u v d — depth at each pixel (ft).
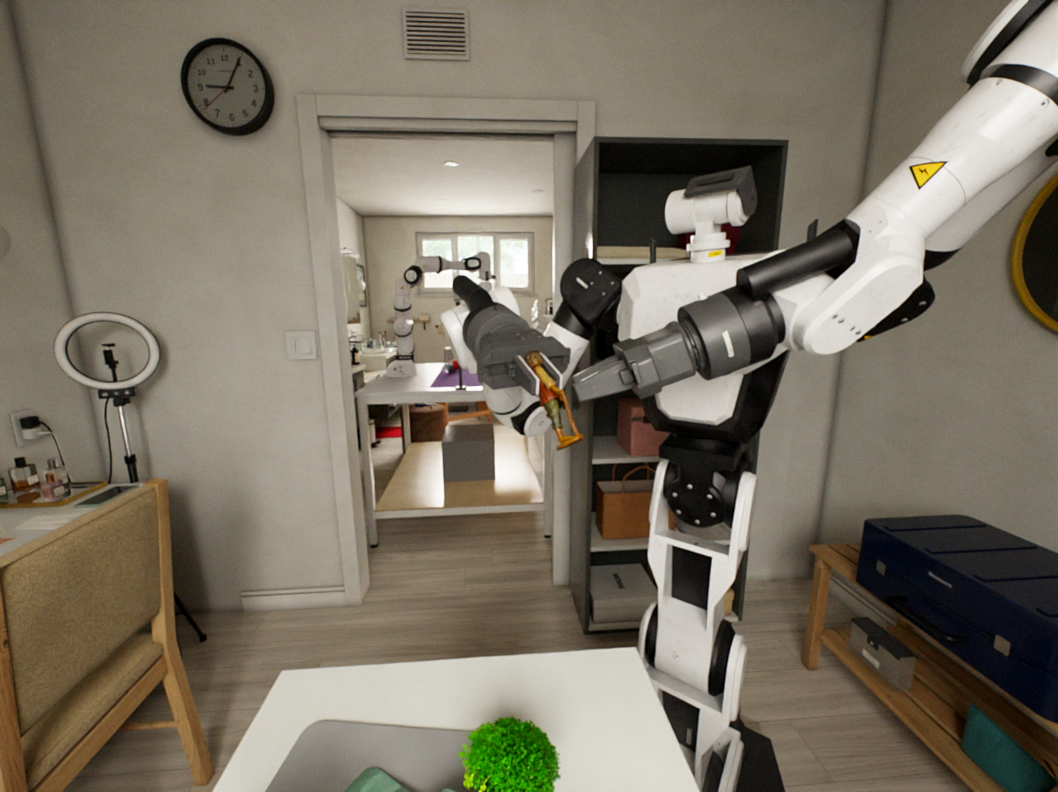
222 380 5.829
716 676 2.690
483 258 9.312
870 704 4.831
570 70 5.431
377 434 15.829
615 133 5.608
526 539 8.433
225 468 6.057
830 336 1.393
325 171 5.511
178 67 5.117
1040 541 4.131
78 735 2.988
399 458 13.256
